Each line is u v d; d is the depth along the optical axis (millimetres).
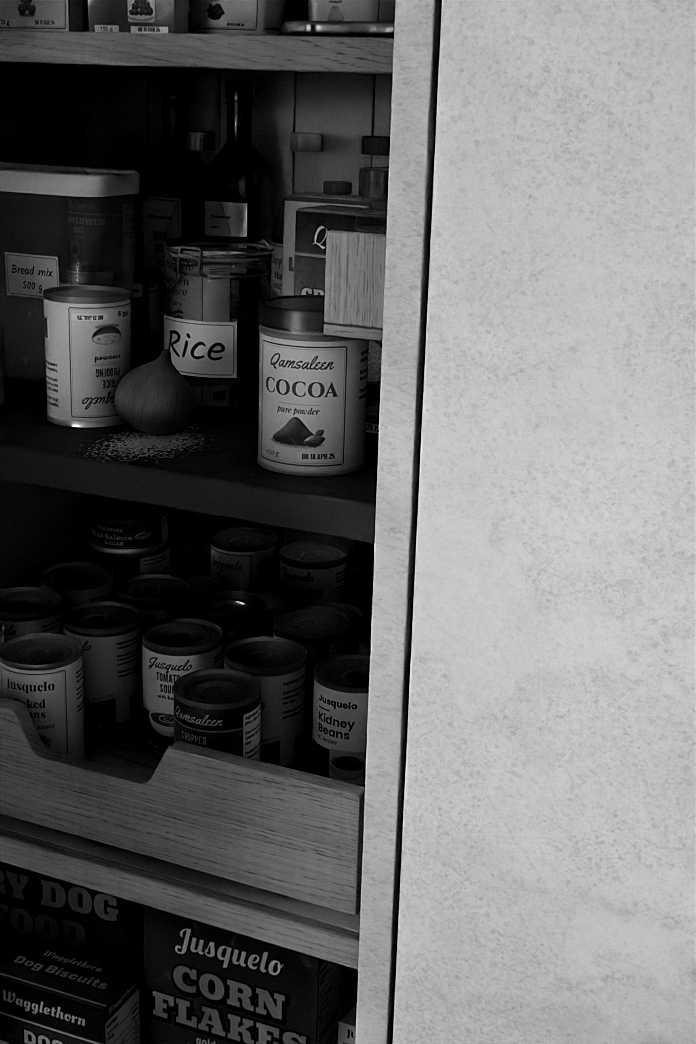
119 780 1156
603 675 901
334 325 959
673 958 932
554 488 883
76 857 1186
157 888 1155
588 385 857
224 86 1547
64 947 1453
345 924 1104
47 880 1502
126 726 1335
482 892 981
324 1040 1385
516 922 975
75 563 1471
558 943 966
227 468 1090
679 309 823
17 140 1538
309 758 1302
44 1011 1391
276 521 1048
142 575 1438
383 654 963
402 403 910
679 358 830
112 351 1192
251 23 1225
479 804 964
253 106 1539
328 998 1379
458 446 903
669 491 853
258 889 1148
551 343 860
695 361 827
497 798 957
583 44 808
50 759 1183
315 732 1225
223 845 1127
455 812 974
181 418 1160
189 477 1071
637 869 926
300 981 1352
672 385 836
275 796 1094
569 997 973
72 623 1316
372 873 1013
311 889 1102
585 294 844
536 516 893
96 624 1316
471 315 877
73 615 1336
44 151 1583
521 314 864
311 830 1087
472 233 864
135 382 1151
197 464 1099
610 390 852
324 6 1186
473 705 946
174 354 1264
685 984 933
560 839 945
